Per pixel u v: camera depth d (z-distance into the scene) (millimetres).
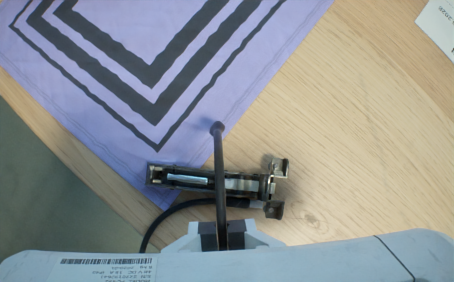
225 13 294
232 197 279
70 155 285
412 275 110
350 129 291
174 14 293
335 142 290
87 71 288
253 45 293
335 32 297
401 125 293
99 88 288
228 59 292
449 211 289
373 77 295
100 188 284
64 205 1164
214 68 291
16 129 1176
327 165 289
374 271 117
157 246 282
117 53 290
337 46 296
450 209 289
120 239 1163
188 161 286
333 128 291
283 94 292
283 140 290
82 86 288
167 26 292
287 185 287
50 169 1171
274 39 294
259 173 287
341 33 297
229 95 290
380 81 295
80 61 289
